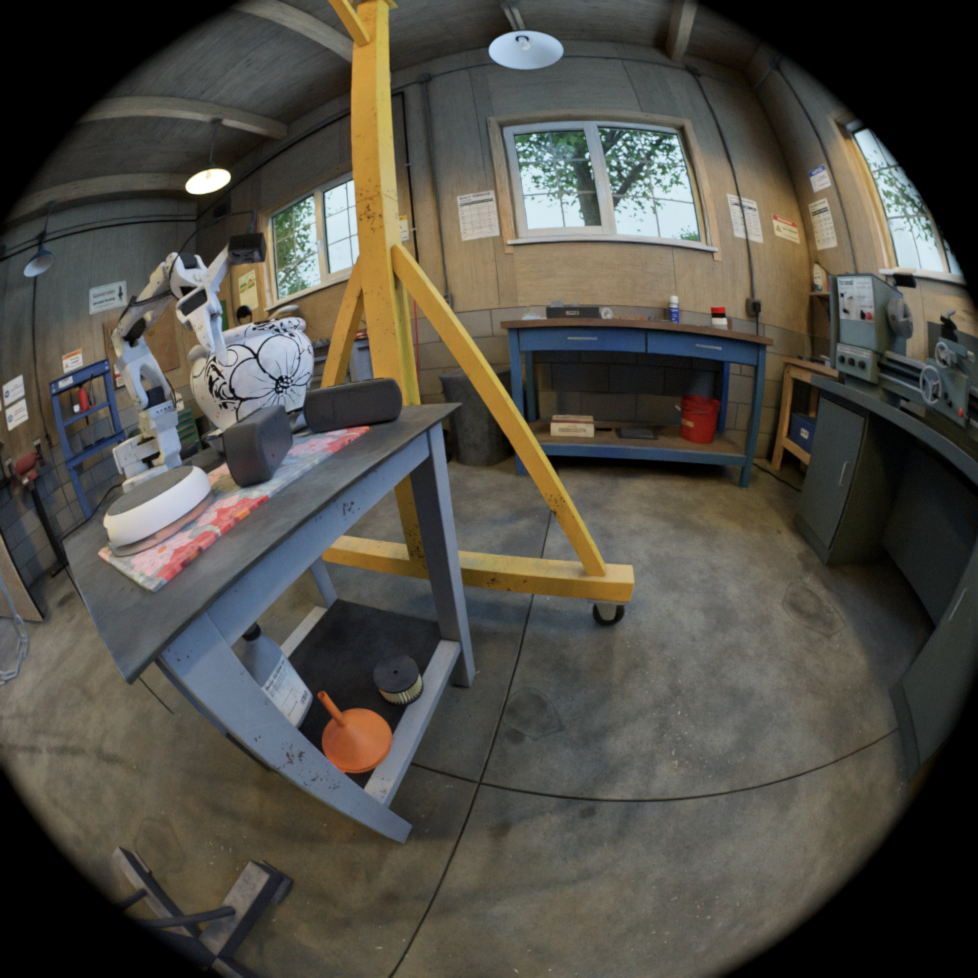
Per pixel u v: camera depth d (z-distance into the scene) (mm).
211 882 205
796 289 1268
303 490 286
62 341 1213
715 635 804
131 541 188
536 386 2298
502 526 1527
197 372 393
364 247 636
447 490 599
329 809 493
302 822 449
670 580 1064
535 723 694
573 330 1539
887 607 527
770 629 745
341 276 2371
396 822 414
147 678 728
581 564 921
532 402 2271
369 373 2103
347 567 1346
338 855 389
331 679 637
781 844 181
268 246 2372
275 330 433
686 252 1521
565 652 881
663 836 358
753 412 1374
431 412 515
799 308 1323
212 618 187
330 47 597
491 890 330
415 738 514
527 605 1073
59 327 1116
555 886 320
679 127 1008
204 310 257
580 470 1999
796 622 722
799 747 378
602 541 1337
